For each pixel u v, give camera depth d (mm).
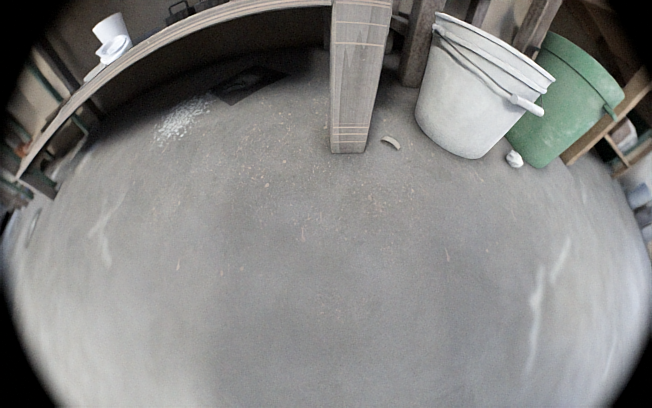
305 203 274
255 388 151
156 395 108
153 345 152
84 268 175
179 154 324
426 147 338
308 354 180
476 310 199
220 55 586
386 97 418
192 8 296
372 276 228
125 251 215
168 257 223
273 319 199
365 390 157
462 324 192
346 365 174
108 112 558
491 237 252
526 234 253
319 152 321
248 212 265
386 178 298
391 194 285
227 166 305
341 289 220
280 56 565
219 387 144
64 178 312
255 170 301
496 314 192
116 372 100
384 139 329
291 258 236
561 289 189
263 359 173
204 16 95
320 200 277
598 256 204
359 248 245
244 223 257
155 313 178
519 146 349
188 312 189
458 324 192
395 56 596
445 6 412
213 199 274
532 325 170
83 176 308
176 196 275
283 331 193
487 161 334
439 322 196
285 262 234
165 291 197
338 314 205
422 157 324
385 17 123
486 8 311
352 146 303
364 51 161
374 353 182
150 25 313
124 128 416
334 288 220
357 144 300
